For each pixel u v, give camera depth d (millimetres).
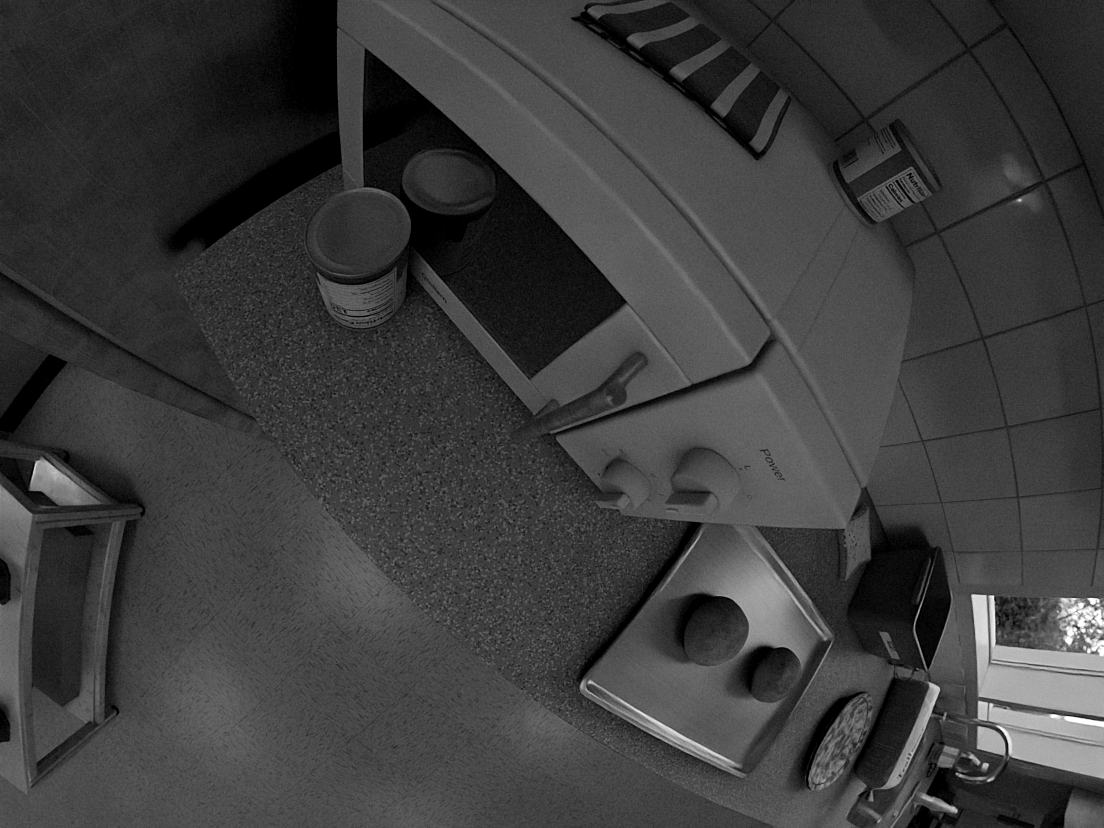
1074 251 157
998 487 373
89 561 614
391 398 363
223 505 963
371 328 362
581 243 188
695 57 201
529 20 162
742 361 167
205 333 300
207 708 776
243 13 140
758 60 270
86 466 751
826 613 535
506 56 151
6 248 97
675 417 232
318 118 311
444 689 1106
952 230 275
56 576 492
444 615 345
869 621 506
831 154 269
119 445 826
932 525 523
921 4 135
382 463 351
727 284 168
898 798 654
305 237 247
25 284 135
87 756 453
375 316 339
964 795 894
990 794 680
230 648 873
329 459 333
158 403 911
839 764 499
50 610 454
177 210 253
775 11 246
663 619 420
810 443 173
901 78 210
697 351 184
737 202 183
